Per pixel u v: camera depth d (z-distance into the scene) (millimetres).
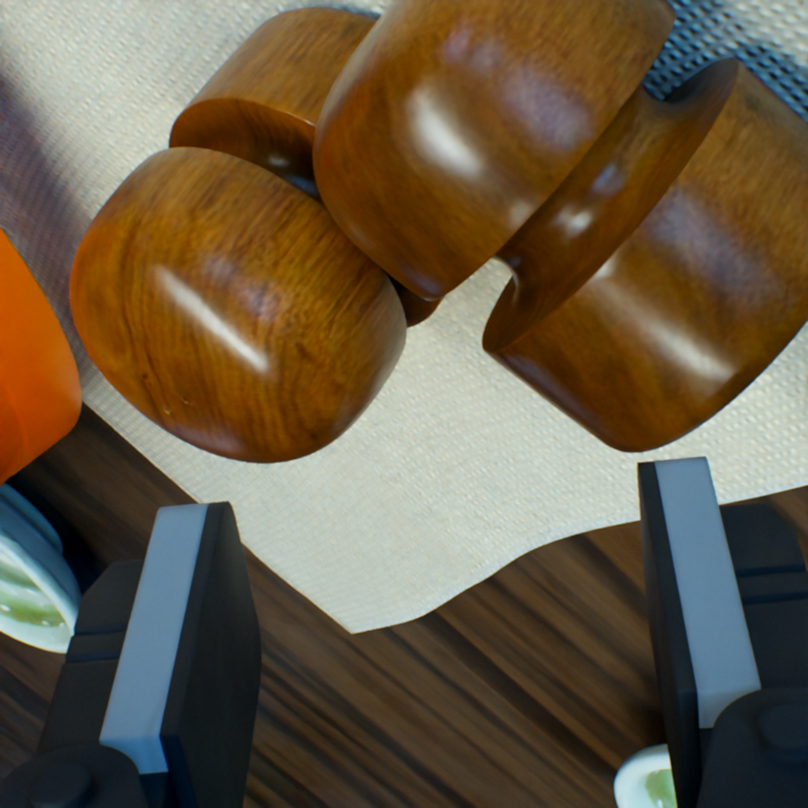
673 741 153
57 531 547
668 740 162
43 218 379
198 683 152
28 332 353
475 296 311
